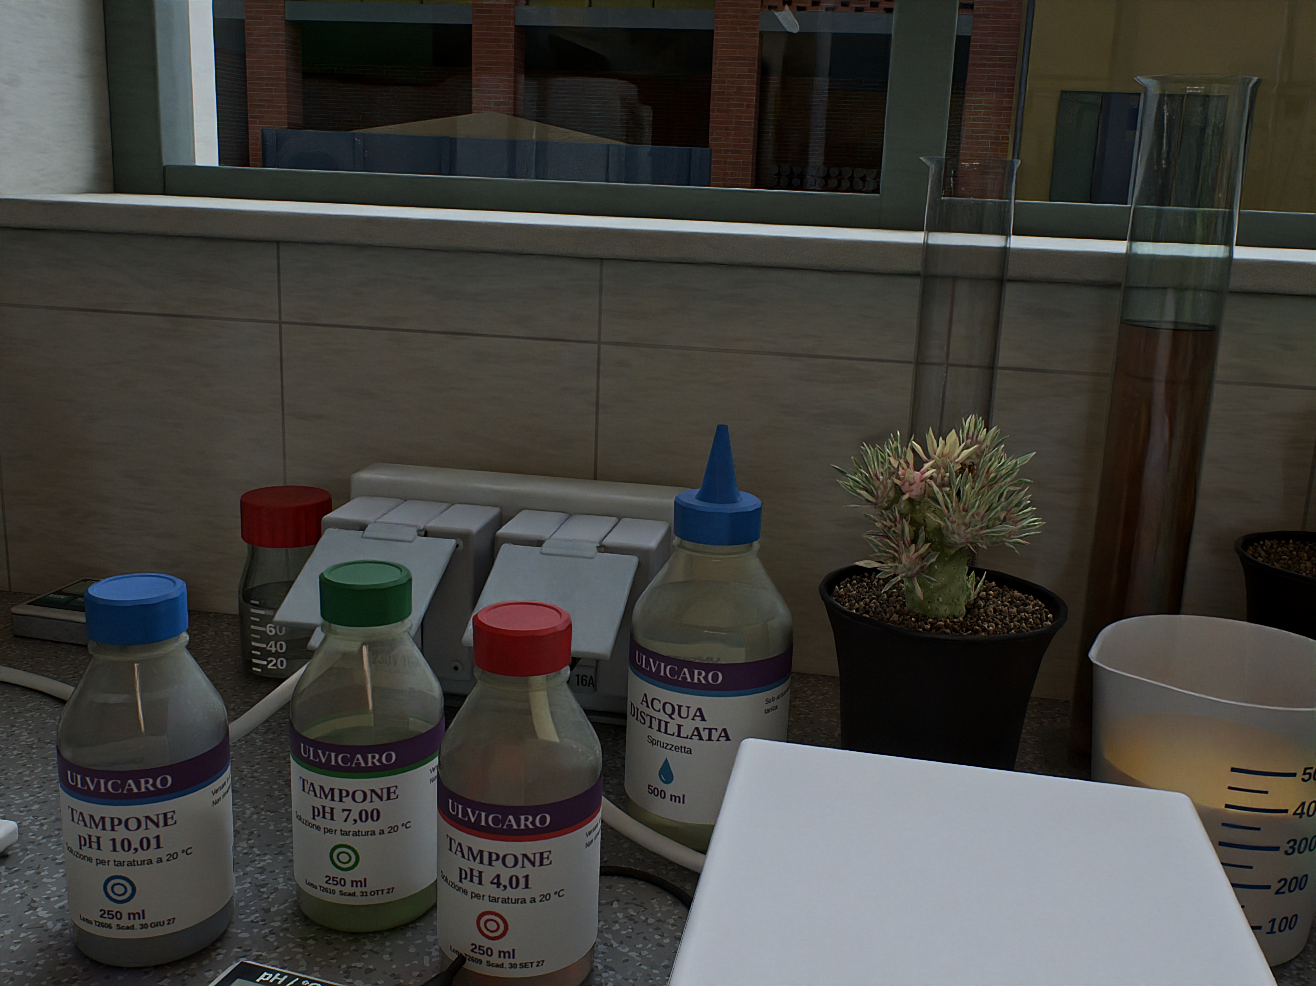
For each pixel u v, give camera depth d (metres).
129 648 0.773
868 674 0.534
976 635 0.526
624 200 0.884
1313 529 0.713
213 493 0.827
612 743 0.672
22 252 0.813
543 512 0.671
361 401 0.795
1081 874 0.365
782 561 0.771
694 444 0.764
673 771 0.557
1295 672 0.538
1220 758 0.471
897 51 0.831
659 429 0.766
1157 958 0.327
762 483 0.762
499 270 0.761
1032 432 0.728
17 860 0.538
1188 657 0.559
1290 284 0.664
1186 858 0.377
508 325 0.768
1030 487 0.735
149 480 0.833
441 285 0.769
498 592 0.597
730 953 0.319
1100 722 0.504
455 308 0.771
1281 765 0.467
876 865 0.364
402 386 0.788
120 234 0.798
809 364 0.742
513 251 0.732
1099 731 0.506
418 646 0.653
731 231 0.722
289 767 0.630
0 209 0.781
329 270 0.780
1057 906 0.348
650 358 0.757
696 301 0.745
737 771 0.417
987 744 0.530
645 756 0.565
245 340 0.800
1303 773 0.468
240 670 0.747
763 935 0.327
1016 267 0.686
